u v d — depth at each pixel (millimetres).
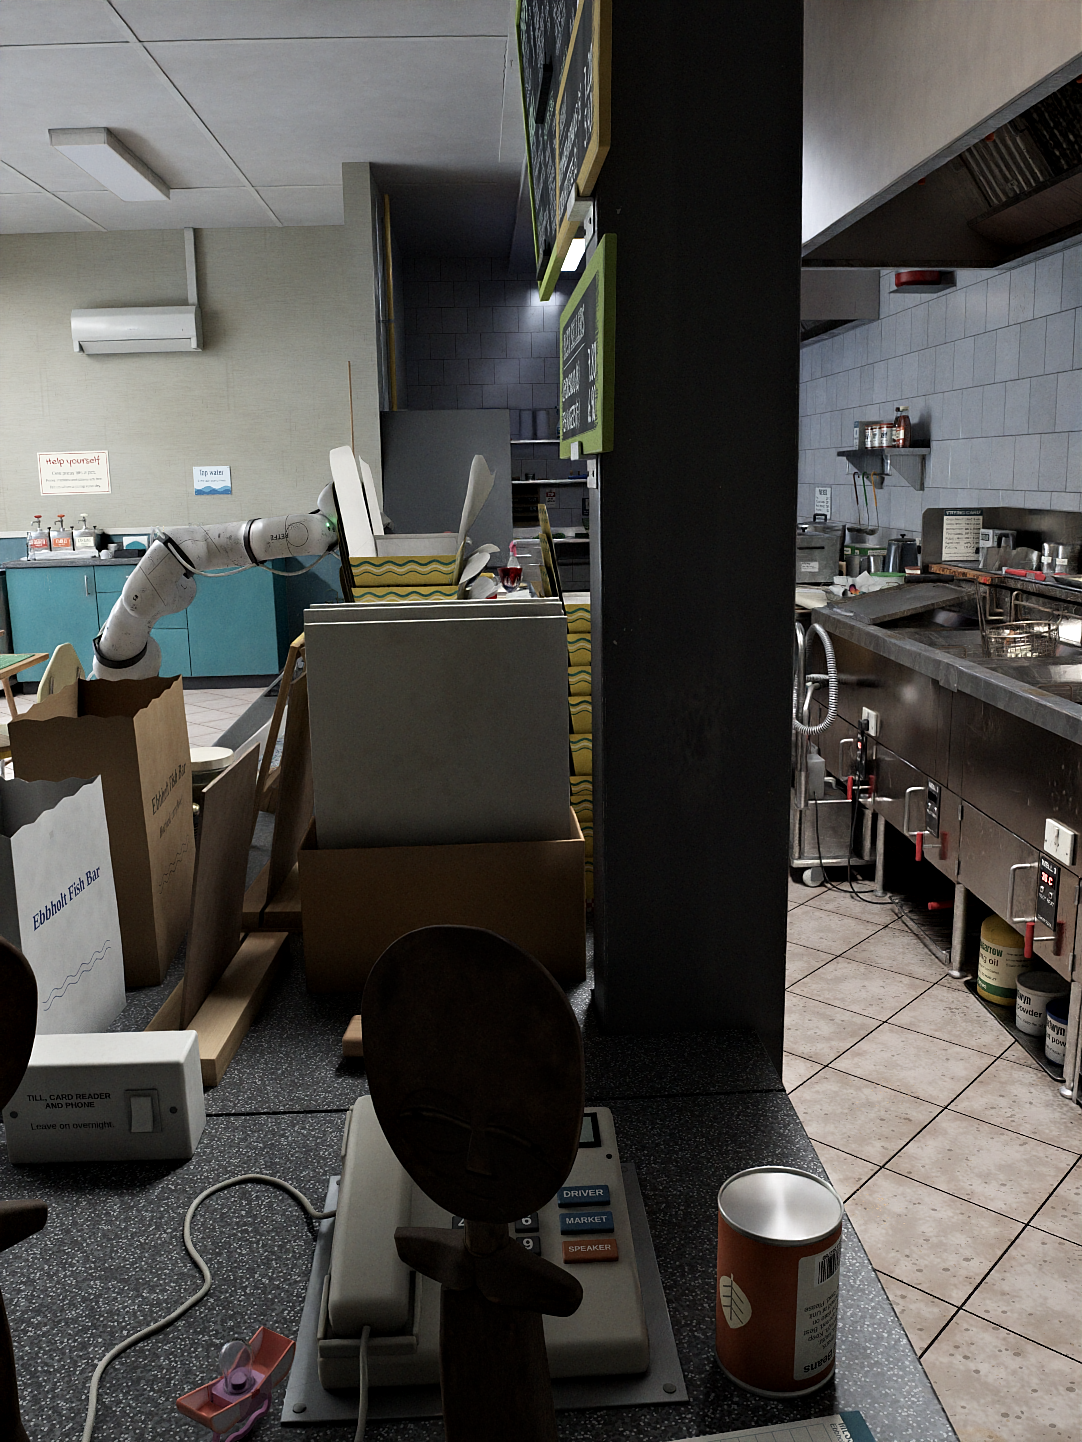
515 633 1210
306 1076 1070
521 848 1226
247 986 1198
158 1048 938
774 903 1124
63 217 7429
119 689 1438
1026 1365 1835
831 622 4157
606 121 836
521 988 538
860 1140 2493
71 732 1220
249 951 1287
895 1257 2111
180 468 8223
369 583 1335
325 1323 696
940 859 3241
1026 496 4241
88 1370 709
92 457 8168
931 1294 2012
